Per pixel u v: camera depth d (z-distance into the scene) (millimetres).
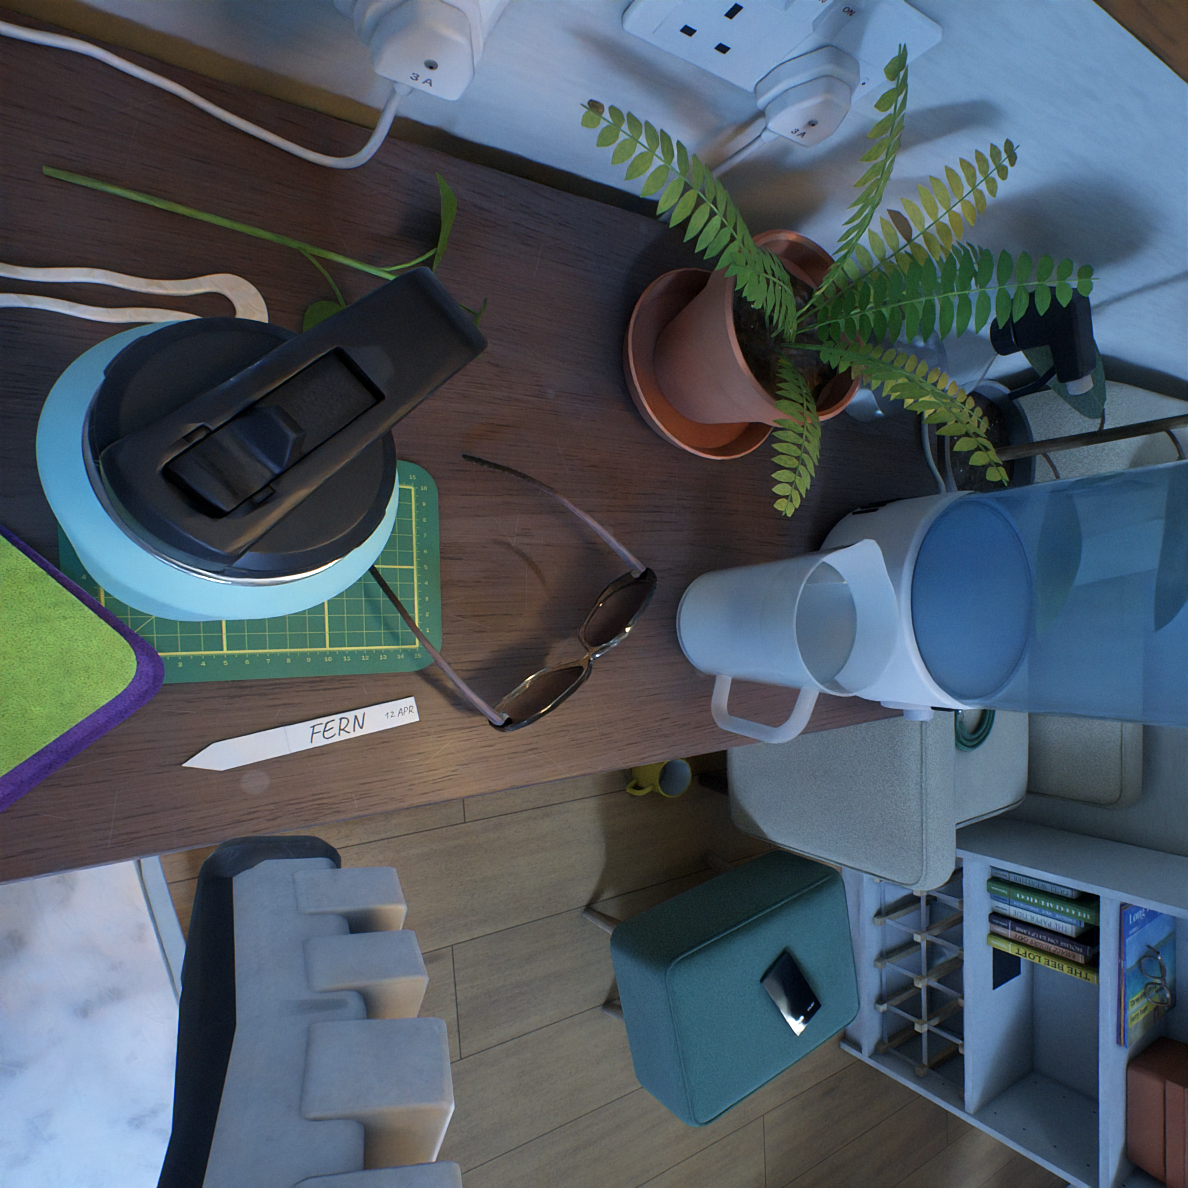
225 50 399
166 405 175
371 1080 62
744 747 1396
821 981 1341
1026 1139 1548
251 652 405
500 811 1354
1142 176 554
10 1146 444
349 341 191
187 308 384
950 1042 1891
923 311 435
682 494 569
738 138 488
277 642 412
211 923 74
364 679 442
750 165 519
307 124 413
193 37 390
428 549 458
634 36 398
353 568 235
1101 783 1505
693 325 484
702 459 578
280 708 417
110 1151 471
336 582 233
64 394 194
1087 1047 1660
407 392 200
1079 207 595
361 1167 57
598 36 397
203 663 393
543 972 1418
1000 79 442
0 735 347
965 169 435
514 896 1377
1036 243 654
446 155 457
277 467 183
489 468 481
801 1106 1845
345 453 192
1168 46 168
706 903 1311
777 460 417
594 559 528
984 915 1616
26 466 351
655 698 563
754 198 563
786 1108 1814
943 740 1108
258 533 182
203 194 386
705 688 590
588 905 1468
